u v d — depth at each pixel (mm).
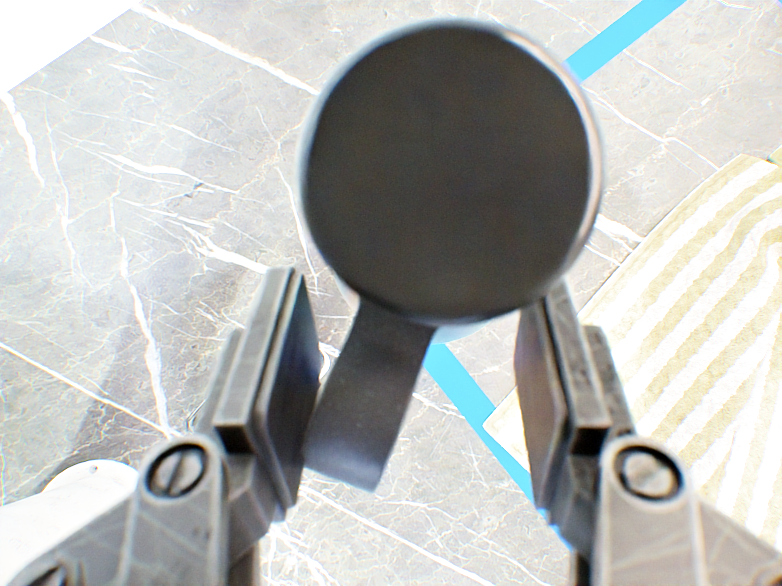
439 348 592
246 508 85
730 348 580
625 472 76
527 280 76
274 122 623
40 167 610
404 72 76
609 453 78
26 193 605
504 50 76
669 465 78
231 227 605
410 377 108
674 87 641
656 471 77
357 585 556
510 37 76
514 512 570
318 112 77
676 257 608
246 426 82
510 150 76
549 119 76
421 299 76
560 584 561
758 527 570
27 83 623
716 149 631
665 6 655
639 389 587
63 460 567
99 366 581
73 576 74
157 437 572
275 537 561
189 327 589
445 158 76
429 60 76
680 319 599
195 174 613
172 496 79
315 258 602
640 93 639
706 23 653
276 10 643
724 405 569
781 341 598
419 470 573
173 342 586
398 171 76
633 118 634
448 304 76
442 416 582
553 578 562
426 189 76
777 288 578
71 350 582
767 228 593
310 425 104
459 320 77
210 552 70
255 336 95
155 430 573
